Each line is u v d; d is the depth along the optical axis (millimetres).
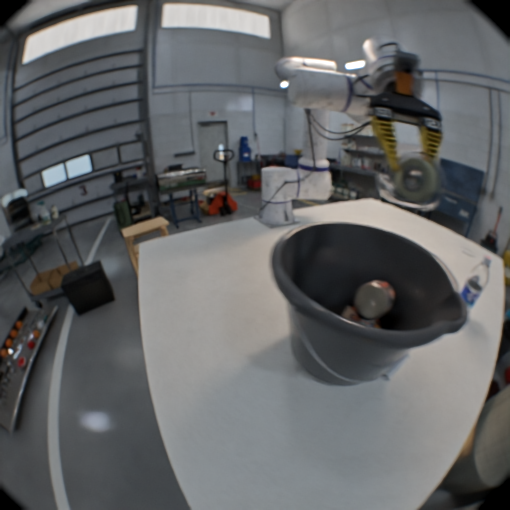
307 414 293
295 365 393
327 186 952
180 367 393
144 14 2115
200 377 373
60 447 472
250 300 584
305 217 1177
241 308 557
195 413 301
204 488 172
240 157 5484
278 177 946
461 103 1408
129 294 1824
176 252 854
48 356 1040
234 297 598
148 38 2692
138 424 788
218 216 3699
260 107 5122
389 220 1154
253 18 3271
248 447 245
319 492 156
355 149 3948
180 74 3707
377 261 433
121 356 1199
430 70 1524
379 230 412
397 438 205
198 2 2408
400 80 166
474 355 285
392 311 401
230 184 5992
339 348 240
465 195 2020
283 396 332
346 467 187
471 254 735
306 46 3503
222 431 272
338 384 317
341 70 3167
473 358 279
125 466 537
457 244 846
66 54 1806
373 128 222
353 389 323
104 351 1213
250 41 3781
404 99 183
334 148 4483
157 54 3105
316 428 266
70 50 1796
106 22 1769
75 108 2856
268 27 3604
